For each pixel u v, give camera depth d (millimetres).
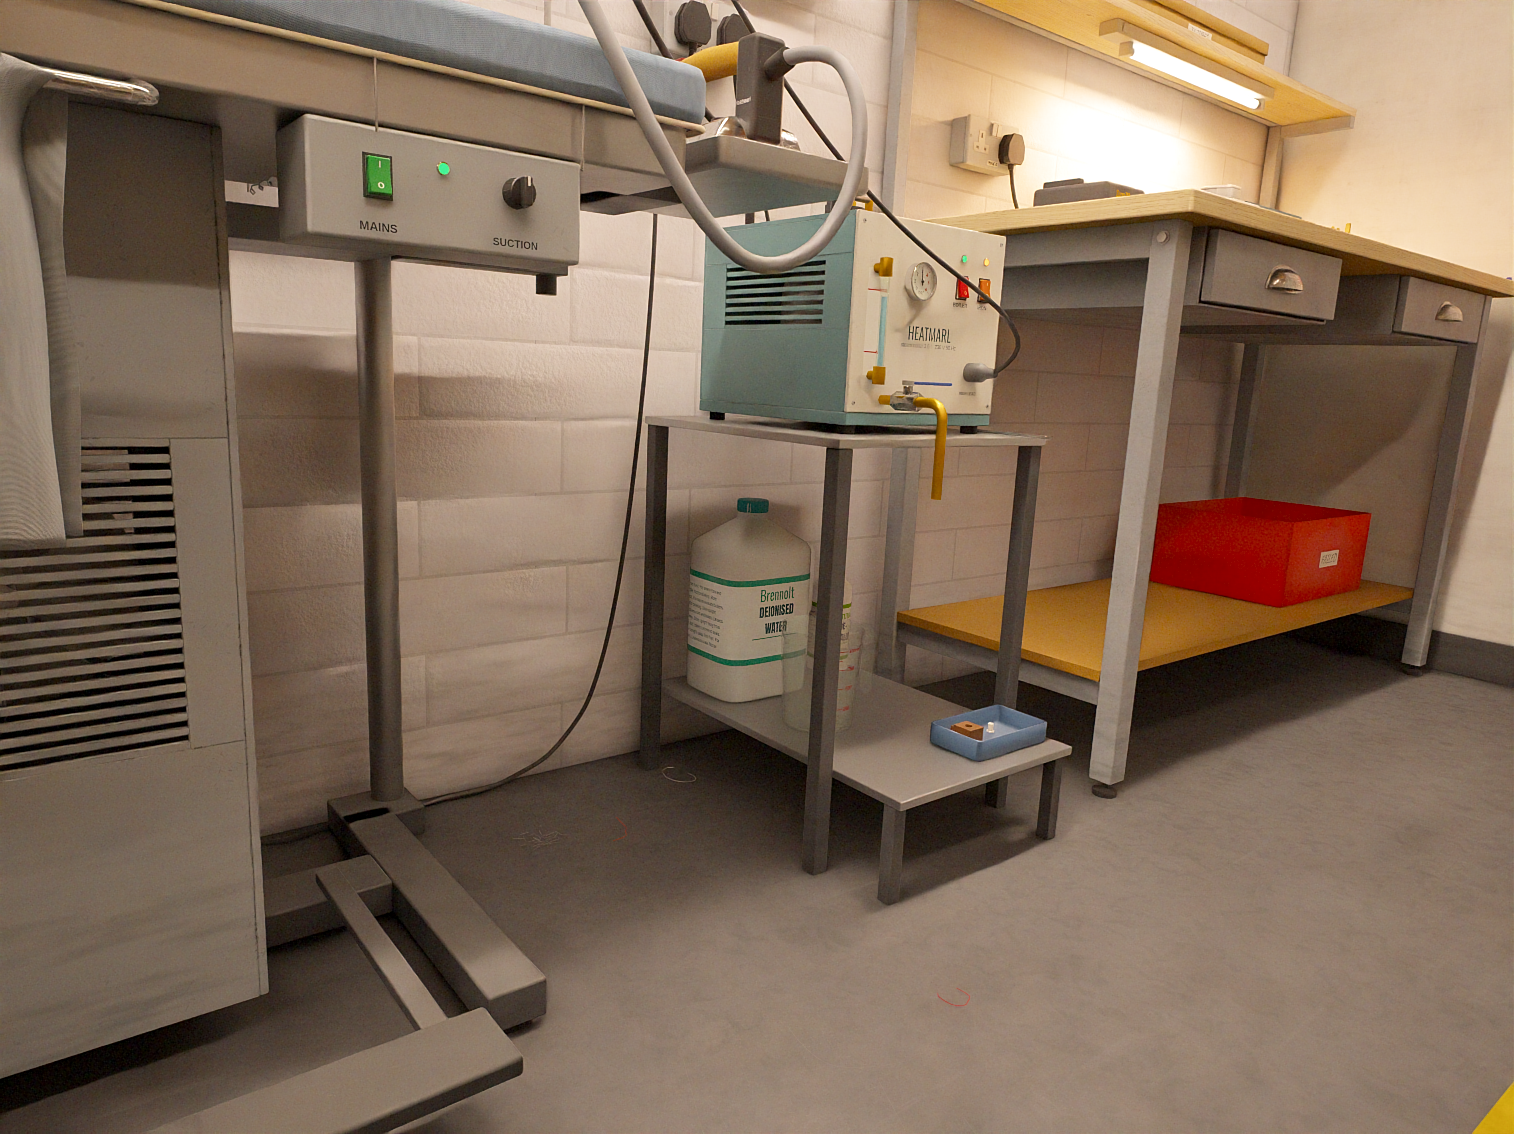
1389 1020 1044
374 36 721
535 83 803
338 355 1272
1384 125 2414
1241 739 1871
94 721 1013
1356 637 2555
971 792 1572
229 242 1048
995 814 1496
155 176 754
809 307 1286
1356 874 1361
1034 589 2294
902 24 1711
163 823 838
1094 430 2327
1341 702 2128
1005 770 1307
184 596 817
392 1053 789
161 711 1050
